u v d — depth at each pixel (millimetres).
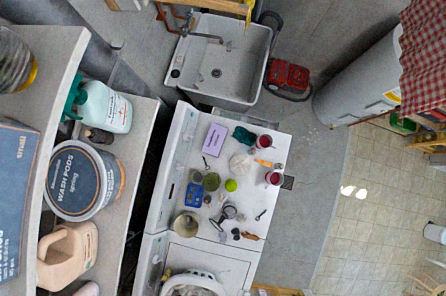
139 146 535
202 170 1108
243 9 488
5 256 167
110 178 433
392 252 1950
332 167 2024
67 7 311
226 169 1108
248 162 1091
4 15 231
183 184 1102
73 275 400
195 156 1113
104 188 398
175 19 1084
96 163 403
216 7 503
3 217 164
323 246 1963
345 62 1666
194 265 1069
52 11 280
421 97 421
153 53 968
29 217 197
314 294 1925
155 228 962
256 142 1051
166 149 975
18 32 216
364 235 1970
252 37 1363
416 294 1899
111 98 422
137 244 1452
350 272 1940
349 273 1939
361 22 1152
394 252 1950
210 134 1061
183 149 1058
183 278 835
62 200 397
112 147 535
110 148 534
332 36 1402
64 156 404
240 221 1068
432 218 1973
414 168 2020
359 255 1954
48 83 209
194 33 1052
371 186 2008
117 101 450
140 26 767
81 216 395
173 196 1061
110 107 421
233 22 1258
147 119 540
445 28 345
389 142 2042
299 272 1946
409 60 498
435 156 1906
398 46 874
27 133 182
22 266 193
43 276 314
